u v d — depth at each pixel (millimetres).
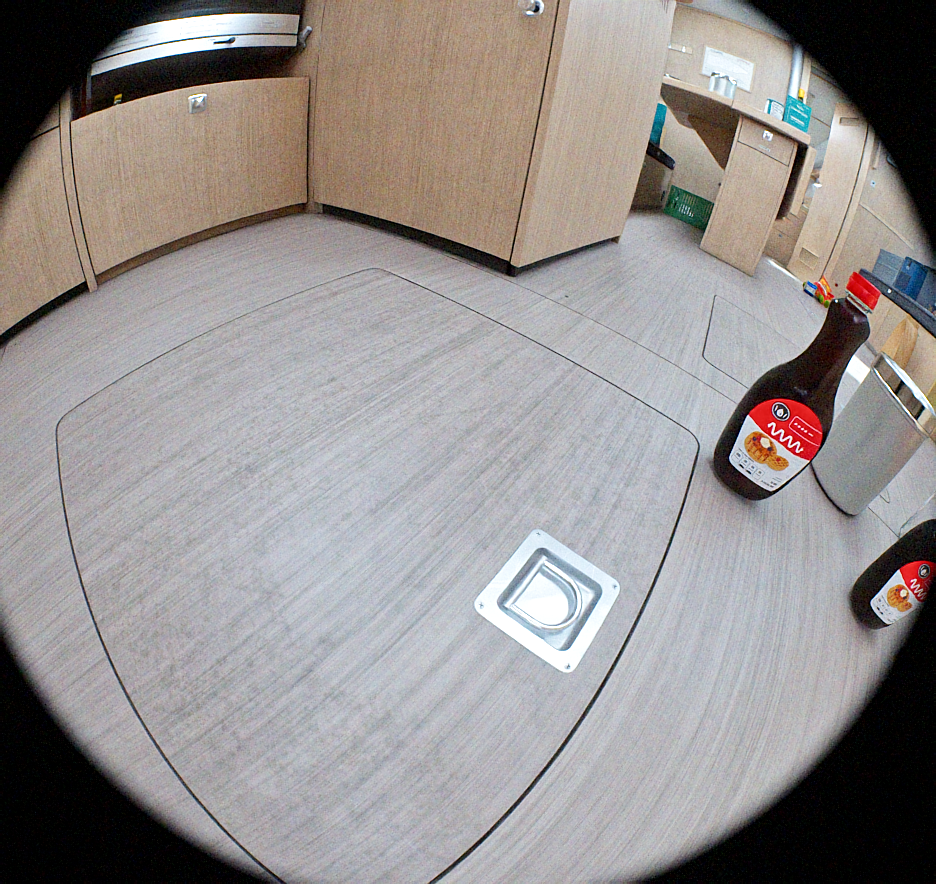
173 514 217
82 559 165
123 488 220
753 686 157
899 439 196
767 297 998
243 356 360
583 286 615
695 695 161
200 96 415
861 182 1052
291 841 82
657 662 183
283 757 122
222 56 446
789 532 264
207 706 131
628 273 735
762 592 217
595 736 148
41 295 361
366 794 116
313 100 606
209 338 379
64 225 342
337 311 445
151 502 219
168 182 489
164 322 398
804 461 230
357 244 640
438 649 187
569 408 360
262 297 460
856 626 170
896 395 195
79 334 363
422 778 128
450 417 330
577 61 342
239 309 432
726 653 182
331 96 572
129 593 164
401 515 253
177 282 490
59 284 390
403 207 631
